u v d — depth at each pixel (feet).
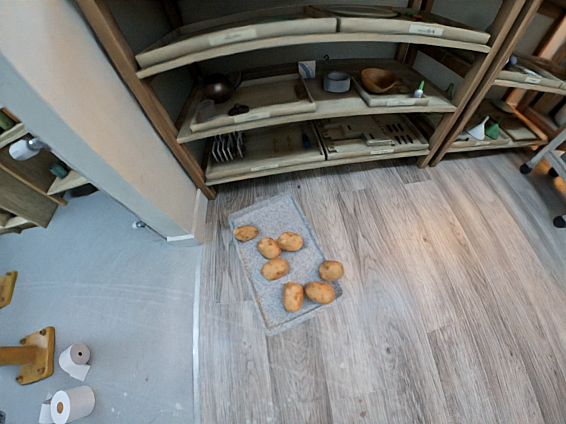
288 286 2.056
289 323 1.940
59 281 2.318
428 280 2.094
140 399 1.534
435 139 2.529
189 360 1.797
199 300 2.170
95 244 2.680
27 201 2.605
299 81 2.419
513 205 2.515
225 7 2.113
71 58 0.822
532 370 1.313
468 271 2.077
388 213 2.648
